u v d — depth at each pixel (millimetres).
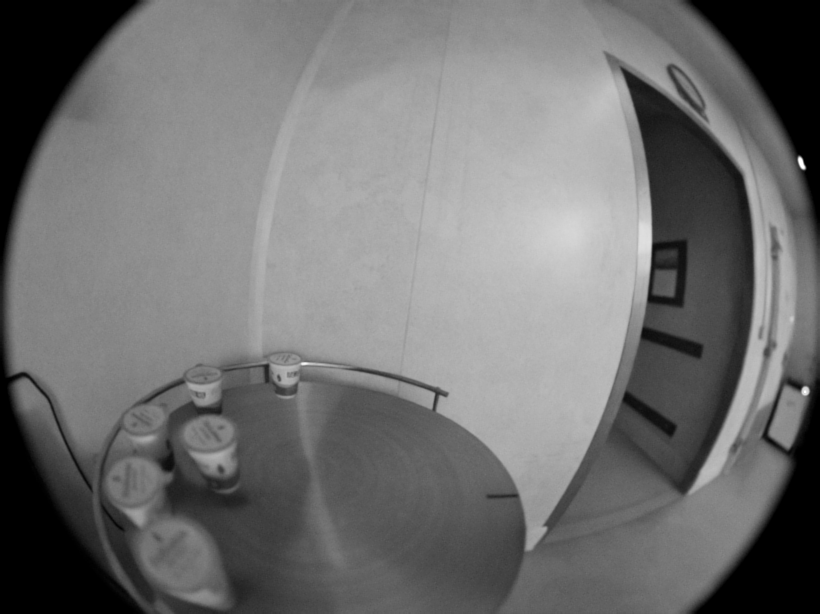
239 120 411
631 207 558
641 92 523
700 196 931
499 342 643
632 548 497
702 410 845
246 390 433
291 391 448
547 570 568
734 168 411
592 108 521
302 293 668
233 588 73
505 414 665
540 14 450
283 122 582
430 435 411
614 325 609
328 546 167
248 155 499
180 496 144
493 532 204
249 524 160
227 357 572
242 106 396
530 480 689
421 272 637
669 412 1194
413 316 652
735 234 627
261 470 247
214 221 456
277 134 582
